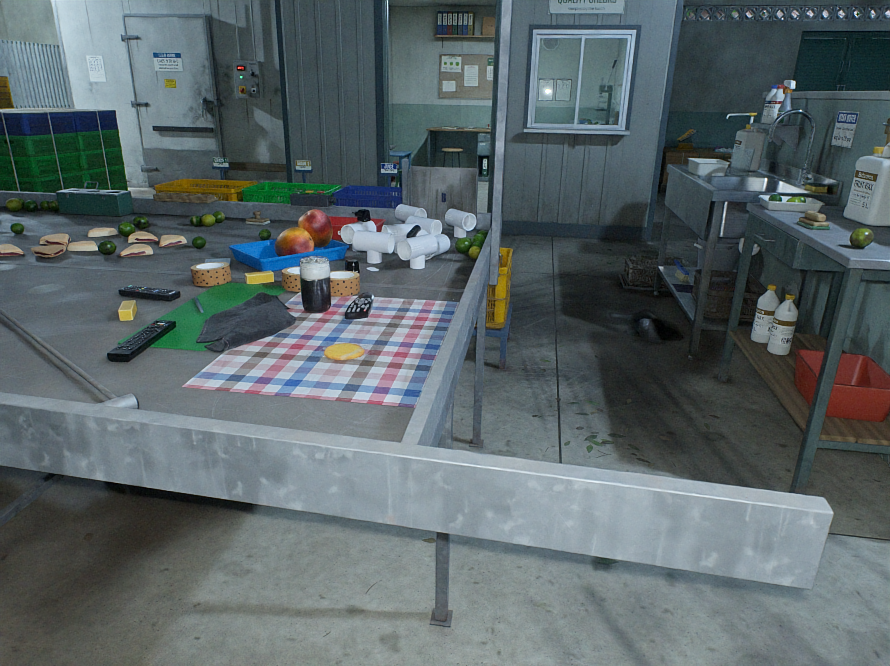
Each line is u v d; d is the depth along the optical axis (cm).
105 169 643.0
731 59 912.7
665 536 86.5
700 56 917.3
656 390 291.7
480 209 732.7
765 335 276.4
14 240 241.3
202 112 776.4
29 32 1054.4
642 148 563.1
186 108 785.9
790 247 227.0
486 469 88.8
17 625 159.1
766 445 247.4
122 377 129.9
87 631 157.7
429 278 202.7
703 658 153.3
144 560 181.5
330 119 595.8
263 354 142.1
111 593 169.5
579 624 162.3
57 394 122.3
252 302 168.4
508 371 308.7
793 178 337.9
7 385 125.6
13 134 549.3
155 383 127.6
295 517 200.7
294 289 185.2
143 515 200.4
